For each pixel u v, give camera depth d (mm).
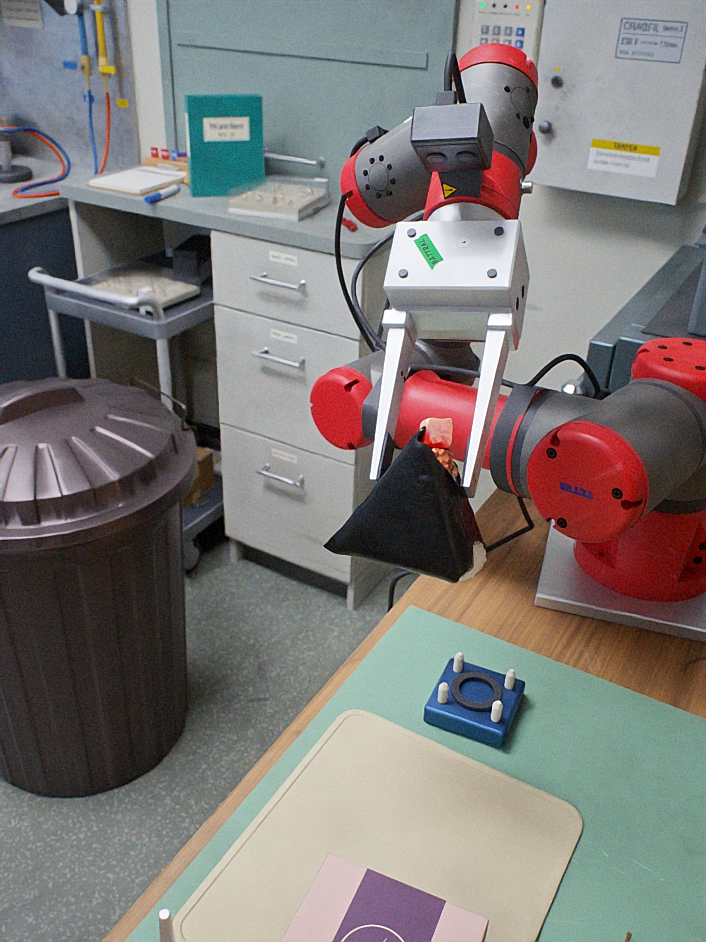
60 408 1515
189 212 1921
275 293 1904
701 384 683
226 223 1883
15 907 1521
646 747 639
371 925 465
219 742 1853
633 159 1648
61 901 1533
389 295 558
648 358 711
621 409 646
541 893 534
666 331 1229
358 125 1995
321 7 1921
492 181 566
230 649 2101
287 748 630
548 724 655
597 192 1707
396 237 564
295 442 2062
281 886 532
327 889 483
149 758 1762
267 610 2230
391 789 596
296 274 1854
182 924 509
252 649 2103
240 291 1951
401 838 564
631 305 1381
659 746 641
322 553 2175
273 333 1954
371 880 488
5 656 1510
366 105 1965
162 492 1462
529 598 787
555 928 517
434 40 1827
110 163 2420
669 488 649
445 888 534
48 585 1427
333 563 2171
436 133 512
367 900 478
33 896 1540
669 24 1524
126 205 2005
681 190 1669
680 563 754
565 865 551
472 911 522
